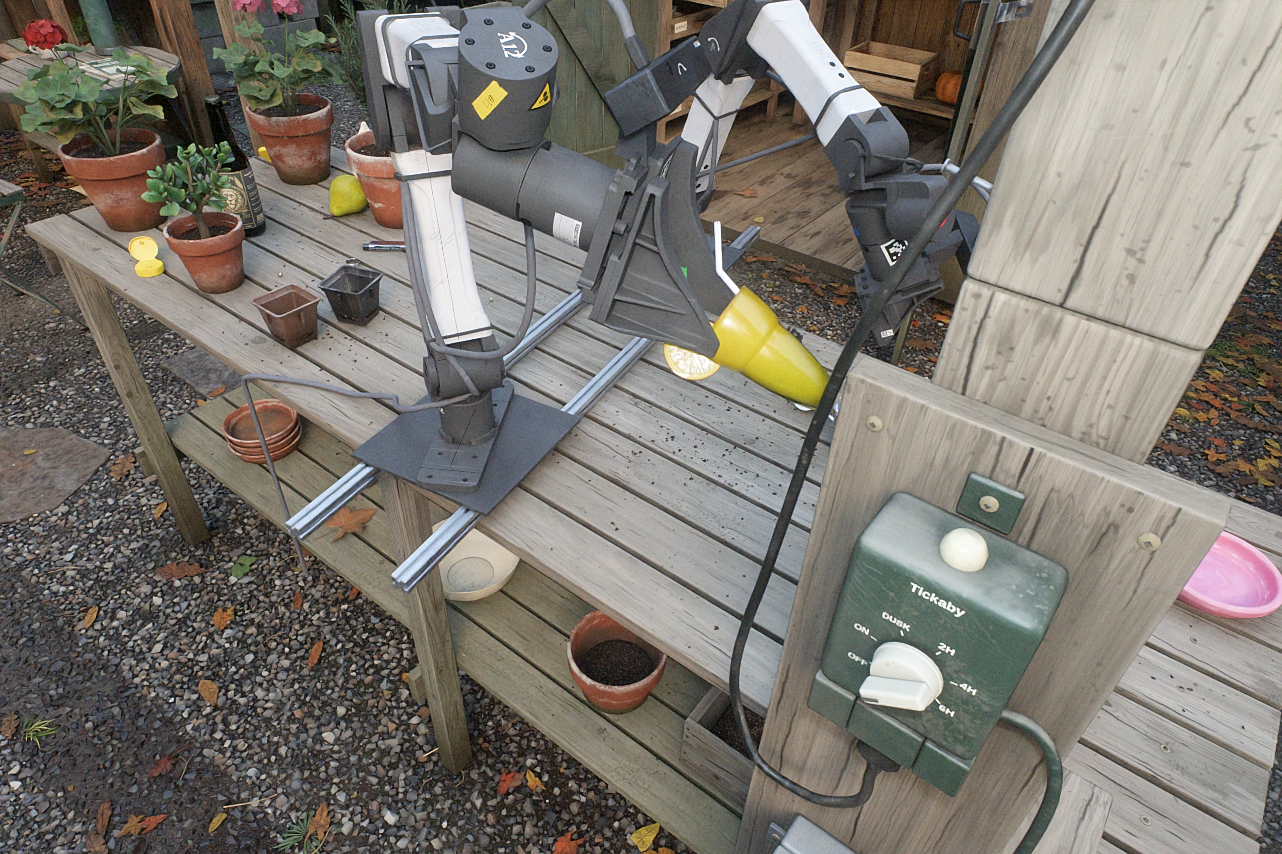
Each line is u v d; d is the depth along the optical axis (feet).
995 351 1.091
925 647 1.145
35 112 4.012
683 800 3.852
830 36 15.034
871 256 3.267
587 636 4.308
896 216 3.030
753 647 2.575
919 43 14.447
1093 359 1.017
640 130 1.459
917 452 1.176
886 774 1.584
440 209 2.644
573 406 3.438
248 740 5.079
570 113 9.872
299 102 5.332
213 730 5.133
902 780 1.563
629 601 2.704
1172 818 2.185
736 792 3.768
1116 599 1.093
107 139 4.519
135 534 6.404
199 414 6.014
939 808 1.535
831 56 3.160
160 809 4.725
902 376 1.179
